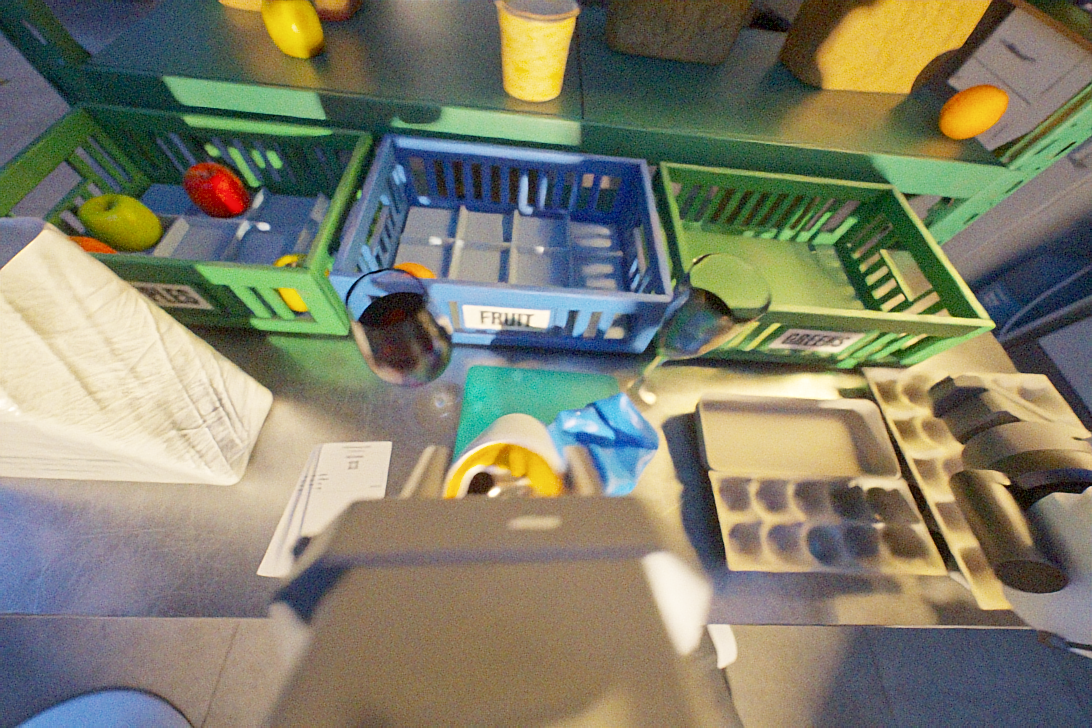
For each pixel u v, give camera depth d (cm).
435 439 46.1
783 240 69.0
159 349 31.1
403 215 61.9
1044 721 103.8
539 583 8.8
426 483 14.1
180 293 43.5
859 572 39.9
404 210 62.2
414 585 8.7
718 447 48.5
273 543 39.0
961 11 59.4
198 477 37.2
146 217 52.1
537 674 6.9
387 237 57.6
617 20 63.2
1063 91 134.5
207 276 40.9
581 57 64.8
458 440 45.9
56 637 93.5
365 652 7.2
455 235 60.0
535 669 7.0
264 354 49.6
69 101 53.4
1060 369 127.6
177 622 97.1
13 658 90.9
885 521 44.1
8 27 46.0
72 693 88.9
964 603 42.5
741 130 57.6
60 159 48.9
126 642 94.2
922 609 41.8
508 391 49.8
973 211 66.6
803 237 68.5
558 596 8.5
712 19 61.7
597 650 7.4
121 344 28.1
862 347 52.8
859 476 45.2
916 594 42.5
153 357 30.6
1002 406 35.6
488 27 67.2
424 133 56.4
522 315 46.0
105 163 54.3
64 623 94.9
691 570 10.2
